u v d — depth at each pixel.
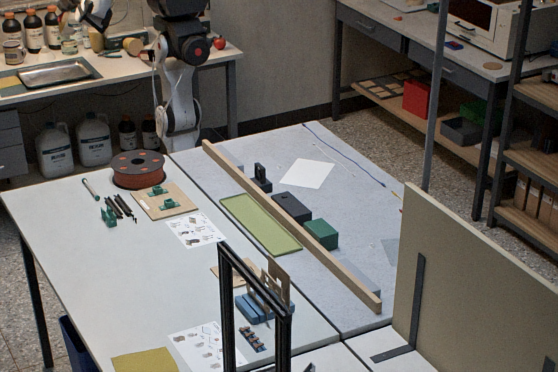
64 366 3.726
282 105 5.438
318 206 3.152
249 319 2.614
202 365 2.465
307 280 2.786
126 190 3.274
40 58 4.404
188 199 3.193
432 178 4.968
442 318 2.361
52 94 4.131
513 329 2.101
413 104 5.084
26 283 4.222
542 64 4.219
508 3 4.225
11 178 4.700
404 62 5.668
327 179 3.310
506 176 4.537
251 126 5.420
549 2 4.227
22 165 4.283
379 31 4.850
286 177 3.326
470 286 2.207
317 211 3.124
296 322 2.614
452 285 2.276
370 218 3.079
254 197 3.198
